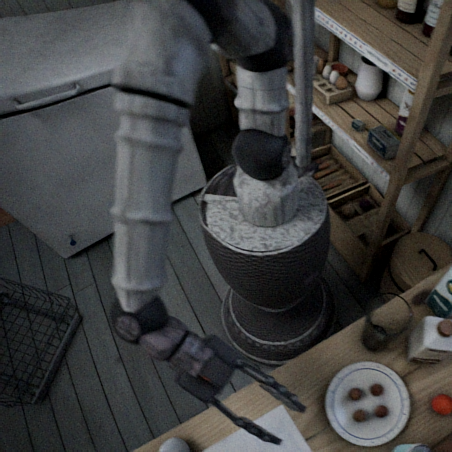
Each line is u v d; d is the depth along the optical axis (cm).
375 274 171.4
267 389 52.5
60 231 149.5
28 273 166.3
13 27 113.7
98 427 136.5
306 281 96.2
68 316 154.6
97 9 122.5
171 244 175.3
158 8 26.6
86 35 114.6
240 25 35.6
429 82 68.4
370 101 118.9
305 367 70.0
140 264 36.7
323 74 116.2
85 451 131.9
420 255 134.8
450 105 98.3
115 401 141.6
